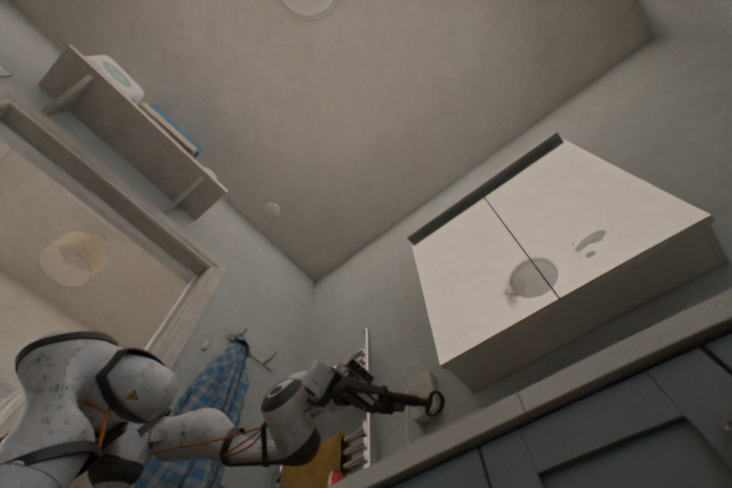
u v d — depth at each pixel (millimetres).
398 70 1898
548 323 979
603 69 1898
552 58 1874
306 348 1946
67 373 636
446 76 1911
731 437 345
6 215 2265
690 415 373
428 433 1107
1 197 2212
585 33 1824
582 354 968
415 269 1786
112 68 1671
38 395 610
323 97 1957
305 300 2262
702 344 414
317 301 2257
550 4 1768
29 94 1527
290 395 878
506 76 1912
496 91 1945
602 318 972
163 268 2443
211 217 2003
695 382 388
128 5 1766
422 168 2136
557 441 432
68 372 639
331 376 893
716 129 1196
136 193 1640
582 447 412
